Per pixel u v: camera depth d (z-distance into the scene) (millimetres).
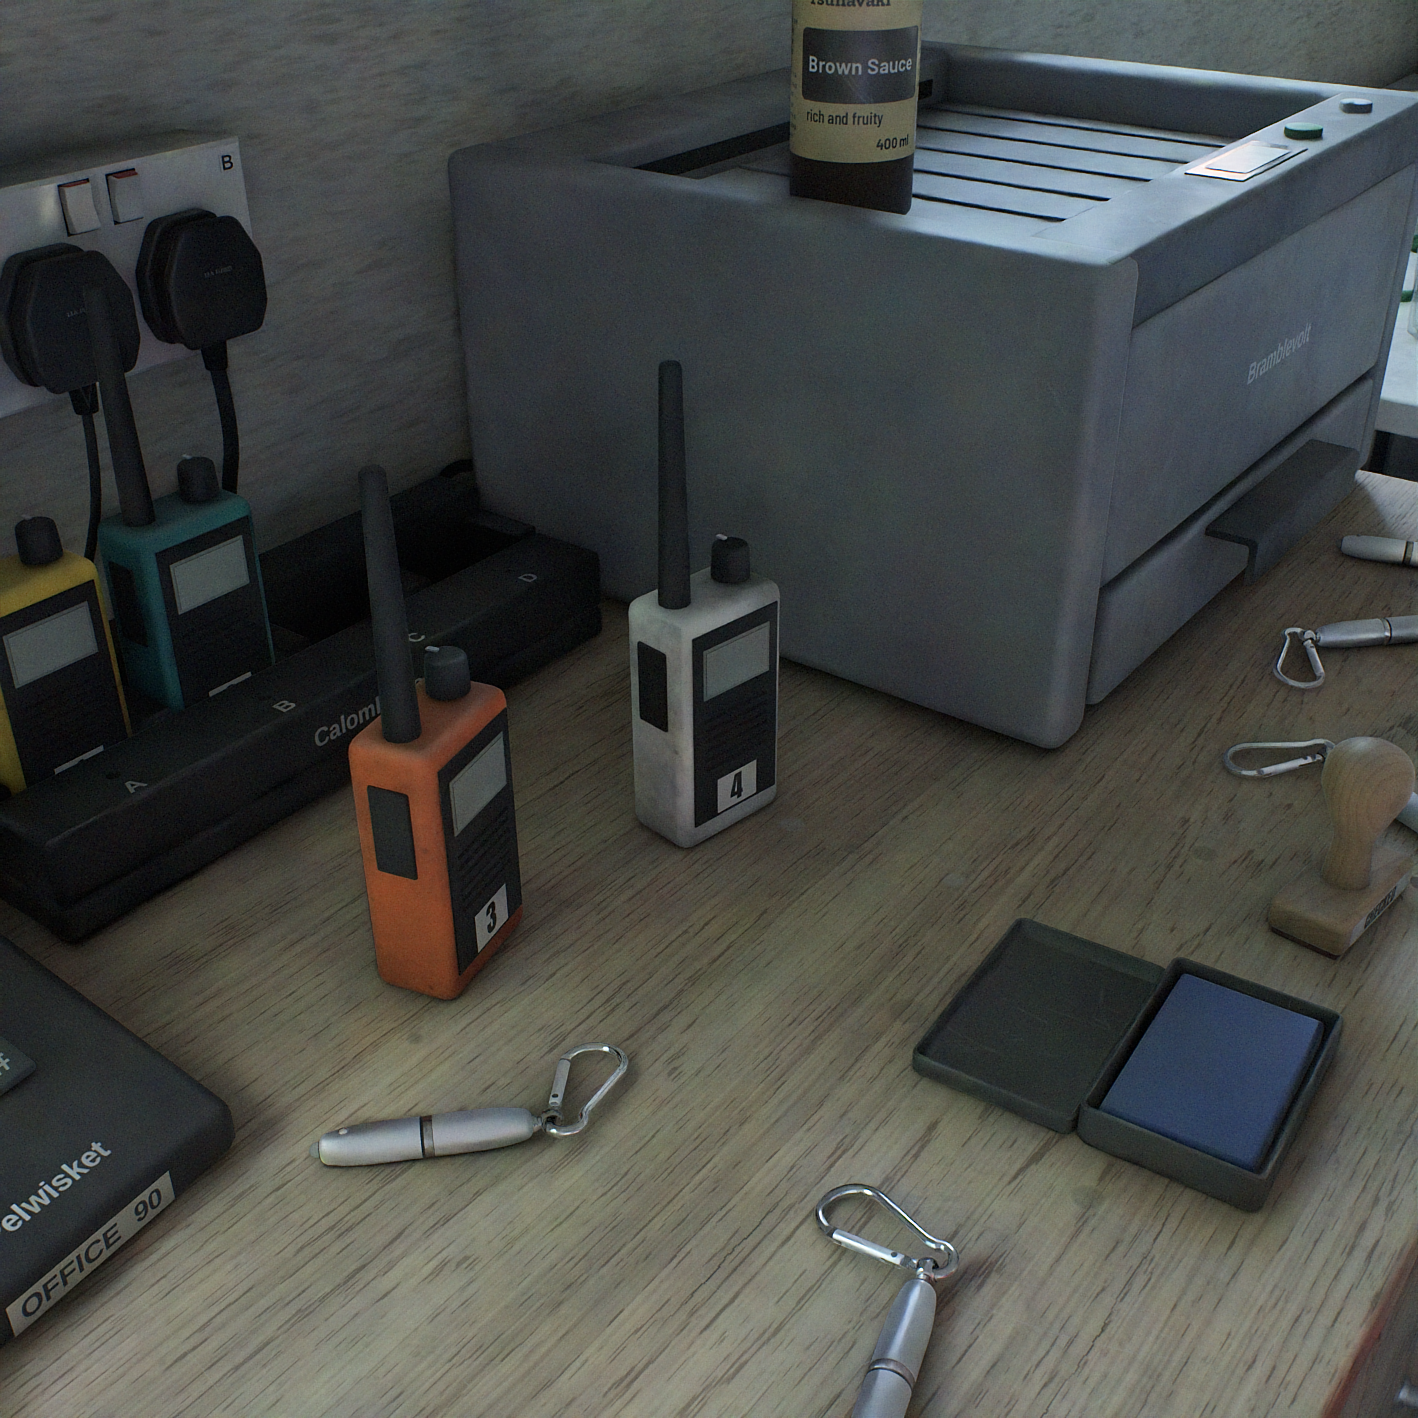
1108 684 741
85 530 761
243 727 671
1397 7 2033
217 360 721
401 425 900
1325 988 601
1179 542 762
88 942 629
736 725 664
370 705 713
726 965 615
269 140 777
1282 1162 524
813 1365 465
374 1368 465
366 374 869
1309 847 676
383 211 845
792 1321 478
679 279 739
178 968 616
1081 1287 487
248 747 664
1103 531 685
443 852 564
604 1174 527
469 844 578
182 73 730
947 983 605
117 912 636
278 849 680
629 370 780
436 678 569
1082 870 664
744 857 673
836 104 743
